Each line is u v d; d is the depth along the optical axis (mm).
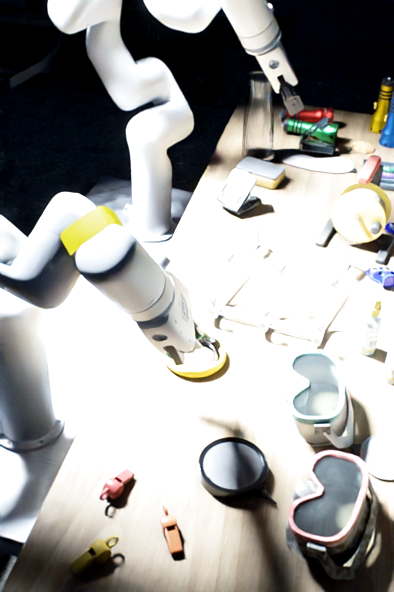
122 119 3646
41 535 935
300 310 1337
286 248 1496
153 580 896
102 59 1583
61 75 4039
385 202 1473
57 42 2322
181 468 1034
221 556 928
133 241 808
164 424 1097
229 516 976
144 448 1058
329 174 1763
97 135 3487
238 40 4605
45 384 1207
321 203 1650
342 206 1465
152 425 1094
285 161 1792
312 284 1403
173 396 1144
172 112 1652
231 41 4584
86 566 892
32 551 916
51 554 914
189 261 1436
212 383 1173
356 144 1886
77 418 1316
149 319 905
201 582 898
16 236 1155
